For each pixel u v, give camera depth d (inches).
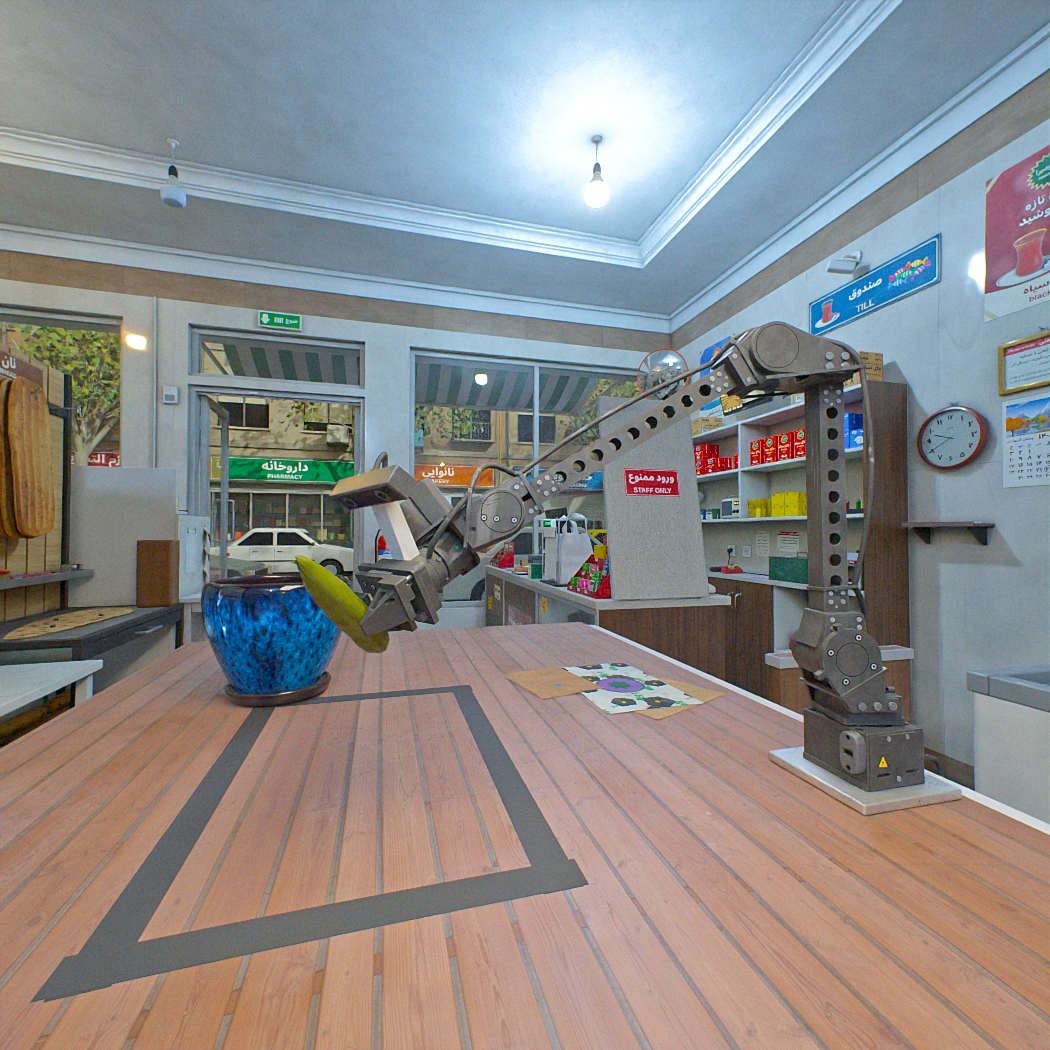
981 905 17.65
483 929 16.31
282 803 23.81
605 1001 13.88
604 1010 13.63
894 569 105.03
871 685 24.89
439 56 95.34
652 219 143.58
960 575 97.14
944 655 99.80
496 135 113.68
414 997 14.00
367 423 164.58
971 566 95.38
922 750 24.89
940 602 100.52
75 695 61.81
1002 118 92.06
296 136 114.51
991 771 48.54
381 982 14.45
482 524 23.86
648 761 28.11
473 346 174.33
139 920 16.83
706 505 171.74
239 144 117.10
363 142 115.97
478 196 133.92
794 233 136.25
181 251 150.11
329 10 87.45
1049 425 84.65
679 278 165.36
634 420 25.47
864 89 96.28
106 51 95.65
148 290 149.12
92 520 94.13
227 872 19.08
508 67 97.44
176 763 27.99
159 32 91.84
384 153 119.20
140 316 148.46
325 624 37.69
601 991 14.18
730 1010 13.67
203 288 152.86
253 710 36.10
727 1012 13.62
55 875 19.08
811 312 130.59
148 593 91.16
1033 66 87.67
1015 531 88.99
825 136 107.23
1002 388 90.47
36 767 27.73
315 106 106.55
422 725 33.23
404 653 52.87
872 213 115.36
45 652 64.22
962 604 96.80
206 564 112.67
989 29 85.69
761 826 22.03
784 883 18.52
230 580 40.85
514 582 133.60
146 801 24.11
